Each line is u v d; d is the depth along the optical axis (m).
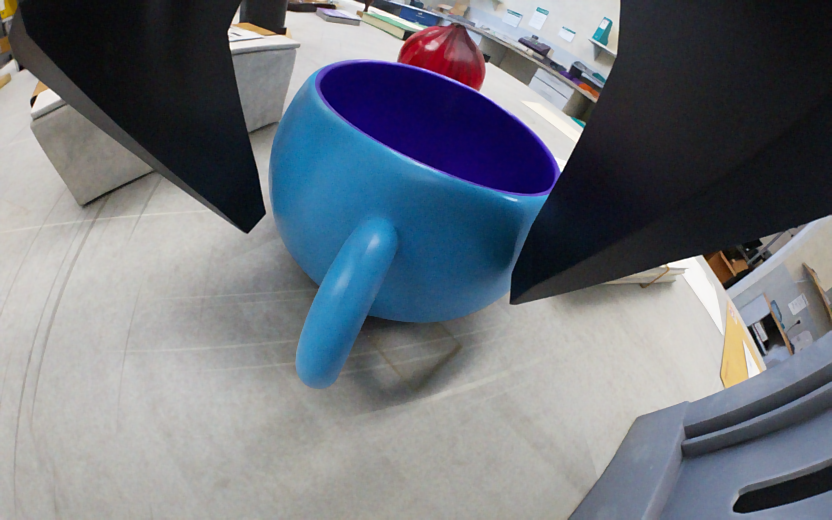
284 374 0.078
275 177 0.069
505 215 0.059
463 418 0.087
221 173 0.061
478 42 2.869
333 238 0.062
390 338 0.098
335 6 0.566
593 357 0.122
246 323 0.083
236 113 0.060
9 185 0.058
